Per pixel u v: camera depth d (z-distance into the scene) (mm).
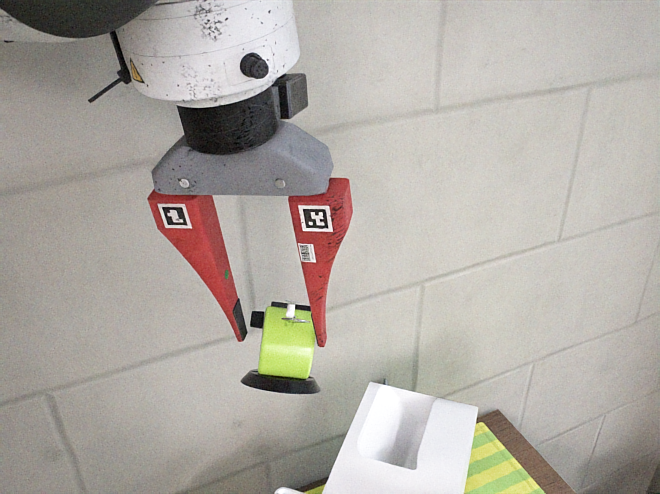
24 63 437
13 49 430
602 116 715
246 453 730
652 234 874
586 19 636
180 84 288
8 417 569
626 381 1051
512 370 883
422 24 559
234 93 292
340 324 694
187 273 579
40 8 187
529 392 932
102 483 657
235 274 602
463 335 797
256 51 287
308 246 374
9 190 474
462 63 597
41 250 508
